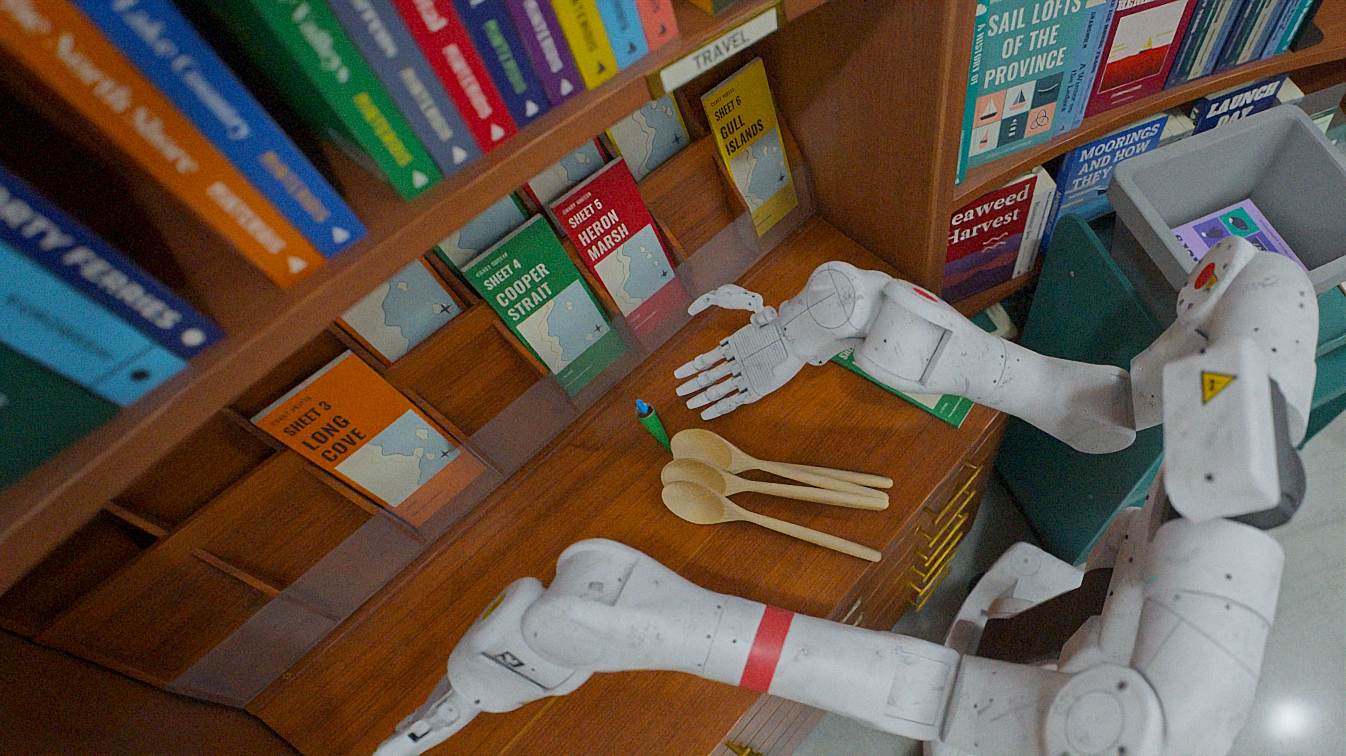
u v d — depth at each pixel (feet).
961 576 6.327
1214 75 4.101
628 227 3.120
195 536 2.404
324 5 1.312
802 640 2.252
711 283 3.664
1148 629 1.819
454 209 1.684
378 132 1.505
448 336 2.749
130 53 1.144
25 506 1.311
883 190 3.502
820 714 5.203
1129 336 3.659
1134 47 3.577
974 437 3.629
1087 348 4.056
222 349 1.462
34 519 1.315
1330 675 6.507
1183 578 1.801
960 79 2.866
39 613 2.278
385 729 2.808
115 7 1.102
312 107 1.507
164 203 1.554
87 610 2.266
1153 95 3.970
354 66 1.403
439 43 1.494
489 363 2.947
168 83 1.199
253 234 1.420
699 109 3.282
